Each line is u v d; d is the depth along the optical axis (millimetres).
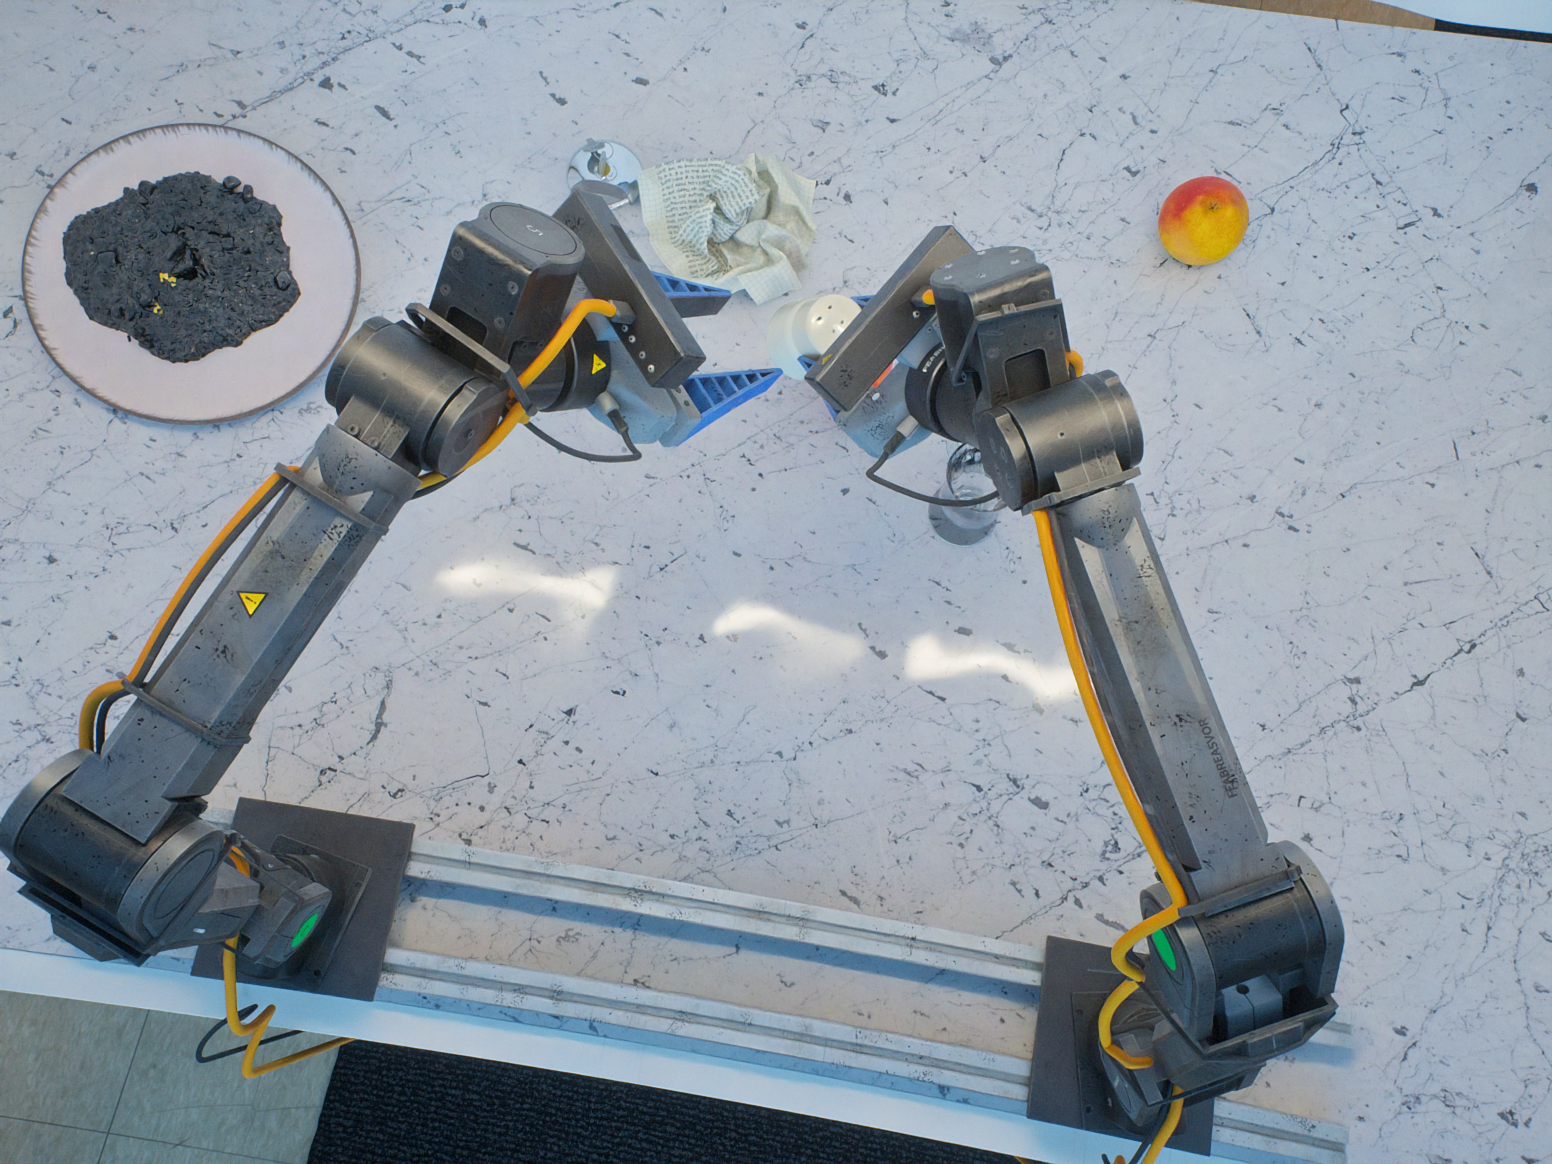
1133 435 781
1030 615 1263
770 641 1255
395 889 1176
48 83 1338
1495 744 1249
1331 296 1322
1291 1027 812
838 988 1202
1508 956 1217
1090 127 1350
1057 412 776
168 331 1278
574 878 1186
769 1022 1166
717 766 1234
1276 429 1298
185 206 1299
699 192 1304
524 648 1251
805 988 1201
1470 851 1232
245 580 762
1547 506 1289
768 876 1218
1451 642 1265
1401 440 1298
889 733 1242
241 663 758
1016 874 1221
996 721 1245
